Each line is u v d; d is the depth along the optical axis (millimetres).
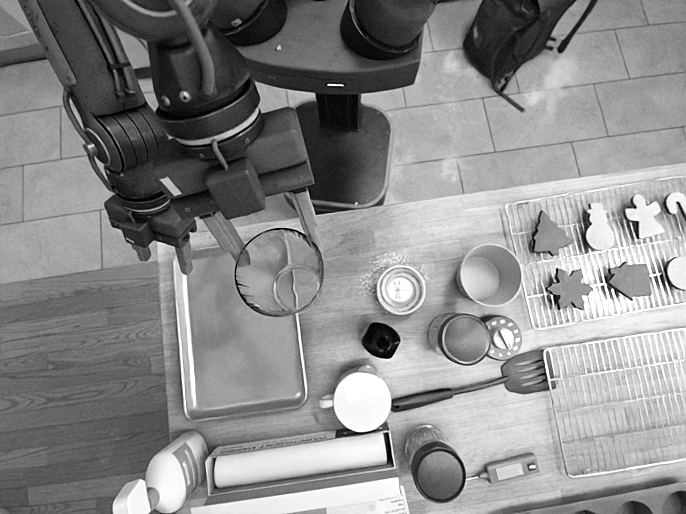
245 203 243
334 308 677
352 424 577
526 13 1353
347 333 670
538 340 665
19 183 1679
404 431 642
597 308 673
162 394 1524
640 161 1673
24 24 1320
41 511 1452
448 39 1780
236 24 644
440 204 707
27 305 1588
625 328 667
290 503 513
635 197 679
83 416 1512
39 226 1645
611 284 654
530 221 700
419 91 1736
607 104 1720
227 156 232
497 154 1683
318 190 1400
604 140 1691
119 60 343
